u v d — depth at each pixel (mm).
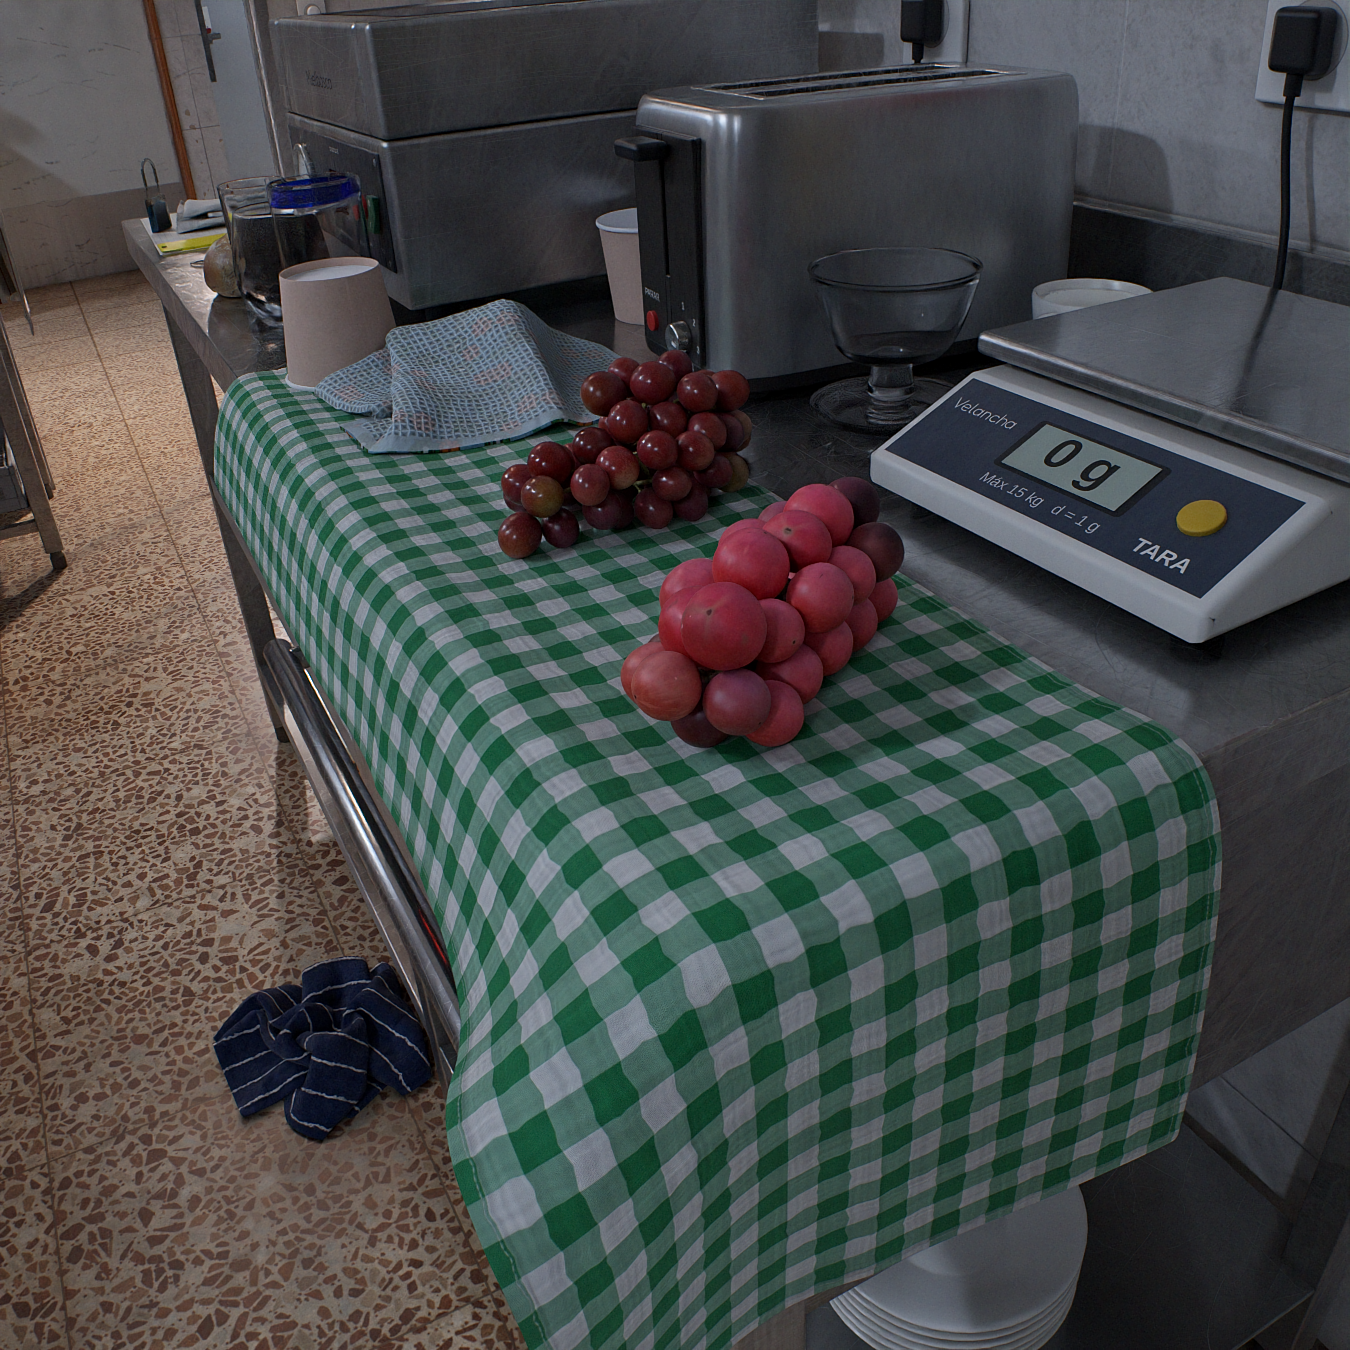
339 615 682
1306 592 549
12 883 1810
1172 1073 545
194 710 2208
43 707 2246
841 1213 498
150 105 5247
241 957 1653
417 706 575
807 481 735
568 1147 382
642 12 1031
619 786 475
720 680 467
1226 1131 1161
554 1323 384
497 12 976
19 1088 1470
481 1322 1190
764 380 849
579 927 426
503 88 1004
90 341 4504
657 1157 395
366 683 644
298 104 1185
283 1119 1416
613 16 1021
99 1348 1178
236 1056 1483
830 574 489
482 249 1057
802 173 787
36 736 2161
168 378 4016
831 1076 439
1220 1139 1172
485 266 1065
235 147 6642
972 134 826
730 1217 448
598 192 1085
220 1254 1266
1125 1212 1079
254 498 870
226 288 1219
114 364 4209
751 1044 406
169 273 1352
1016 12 994
